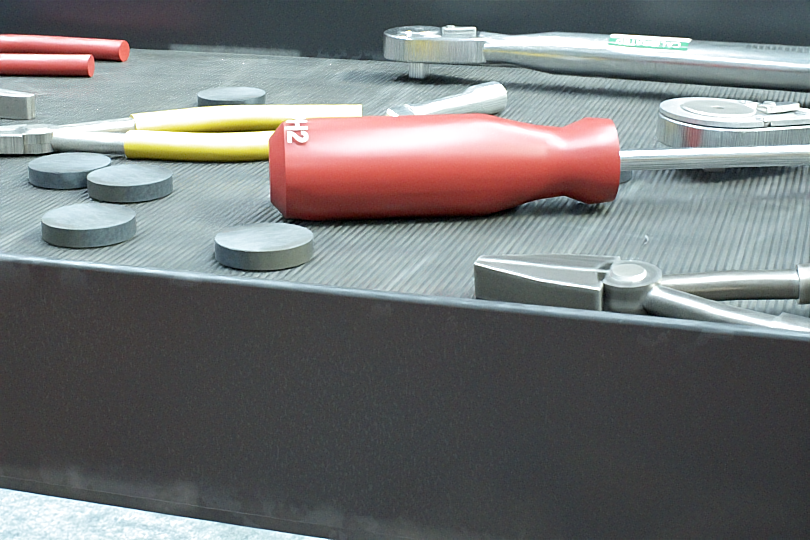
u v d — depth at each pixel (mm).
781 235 404
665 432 231
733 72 559
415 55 600
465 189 413
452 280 371
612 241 401
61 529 1840
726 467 229
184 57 667
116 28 693
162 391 257
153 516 1873
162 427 258
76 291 257
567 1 626
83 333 259
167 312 253
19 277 260
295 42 668
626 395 231
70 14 699
